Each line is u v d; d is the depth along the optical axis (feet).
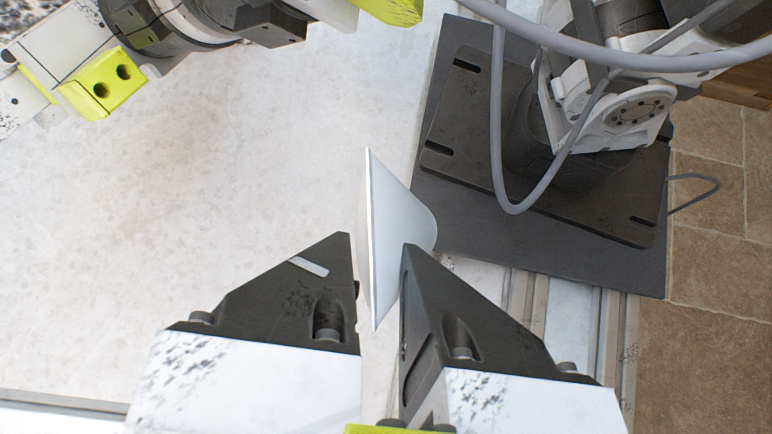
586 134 1.178
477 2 0.405
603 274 1.476
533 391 0.395
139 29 0.765
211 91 1.625
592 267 1.478
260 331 0.384
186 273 1.456
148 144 1.551
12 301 1.378
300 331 0.395
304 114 1.640
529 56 1.662
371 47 1.740
